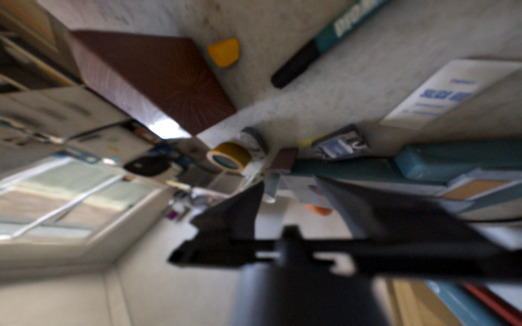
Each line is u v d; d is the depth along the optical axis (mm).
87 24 130
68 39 67
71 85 1210
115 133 1450
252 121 181
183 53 106
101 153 1365
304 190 232
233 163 310
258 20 89
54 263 1382
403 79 93
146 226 2066
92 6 114
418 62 83
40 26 822
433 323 643
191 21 101
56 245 1360
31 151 1264
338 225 1073
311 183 195
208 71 128
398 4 67
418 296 721
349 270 831
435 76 85
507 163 85
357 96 112
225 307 972
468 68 78
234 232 74
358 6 65
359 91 108
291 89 124
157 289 1261
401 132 128
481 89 83
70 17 130
